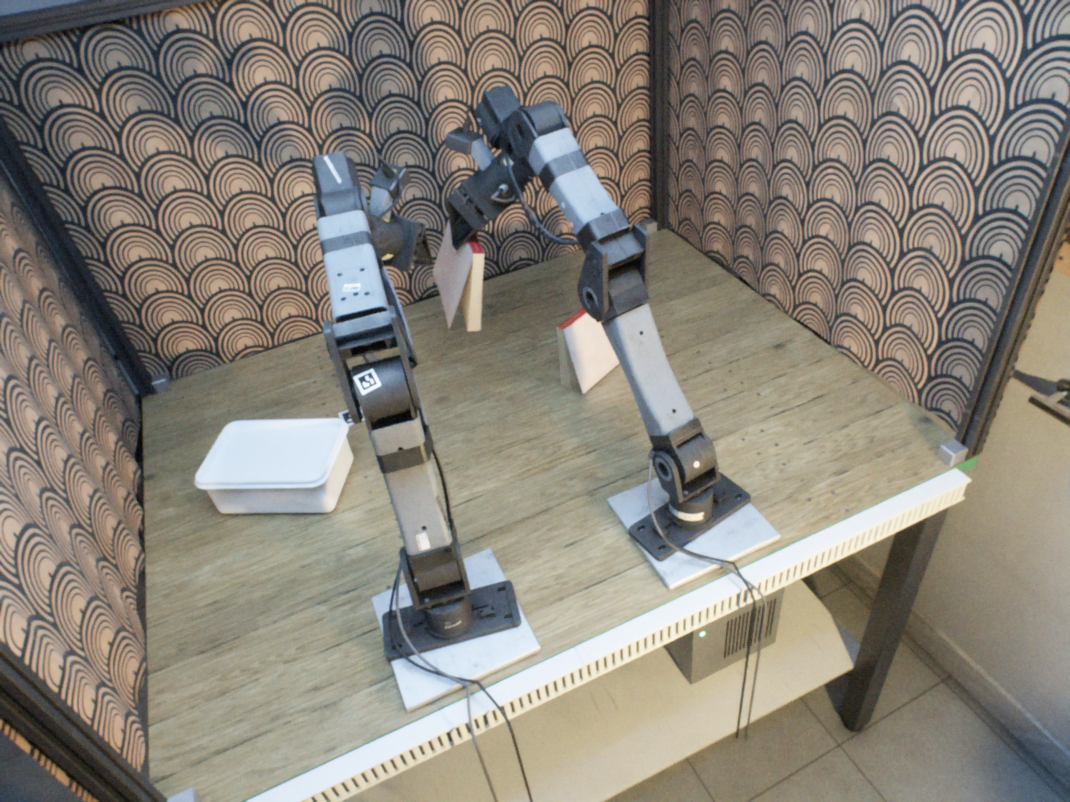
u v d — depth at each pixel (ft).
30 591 2.698
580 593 3.469
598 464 4.103
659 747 5.078
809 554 3.508
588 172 3.293
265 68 4.360
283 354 5.287
